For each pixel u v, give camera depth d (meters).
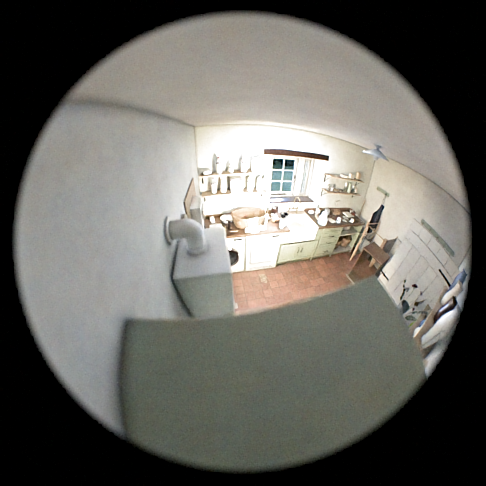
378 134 0.499
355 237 3.221
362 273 2.440
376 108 0.197
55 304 0.096
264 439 0.111
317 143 2.262
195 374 0.217
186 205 1.223
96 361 0.137
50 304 0.085
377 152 0.982
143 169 0.466
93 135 0.173
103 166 0.238
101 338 0.180
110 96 0.144
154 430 0.098
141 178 0.456
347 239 3.473
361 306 0.314
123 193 0.345
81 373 0.086
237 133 2.034
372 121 0.330
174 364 0.227
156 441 0.076
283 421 0.140
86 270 0.191
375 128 0.409
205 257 0.823
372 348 0.220
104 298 0.230
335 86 0.182
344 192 2.821
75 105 0.079
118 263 0.309
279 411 0.158
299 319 0.311
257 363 0.240
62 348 0.075
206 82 0.245
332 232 2.845
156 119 0.516
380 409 0.087
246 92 0.355
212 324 0.305
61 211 0.129
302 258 3.146
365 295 0.338
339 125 0.723
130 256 0.374
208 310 0.941
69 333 0.105
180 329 0.290
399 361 0.162
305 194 3.207
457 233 0.715
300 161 2.702
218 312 0.977
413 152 0.408
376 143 0.893
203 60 0.131
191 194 1.517
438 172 0.362
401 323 0.240
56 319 0.088
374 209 2.916
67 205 0.143
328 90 0.220
